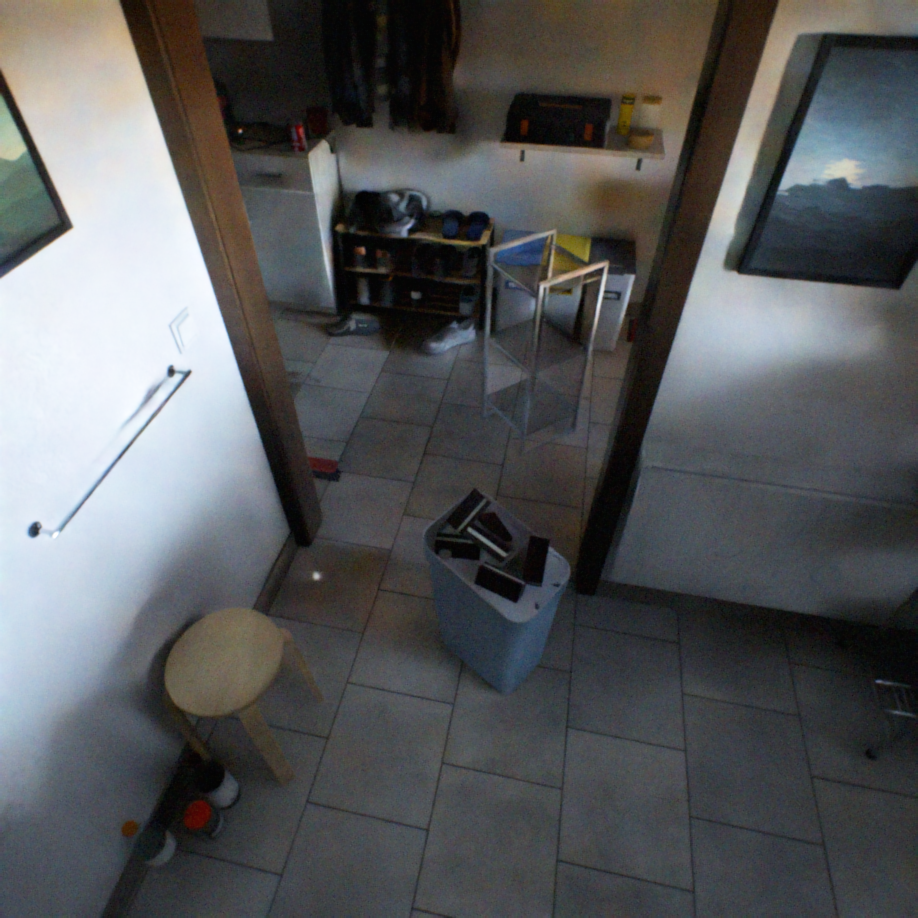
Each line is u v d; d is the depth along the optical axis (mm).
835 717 1820
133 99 1145
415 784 1690
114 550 1275
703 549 1677
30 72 929
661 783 1693
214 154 1321
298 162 2738
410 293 3344
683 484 1528
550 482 2480
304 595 2109
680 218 1151
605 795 1671
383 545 2259
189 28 1182
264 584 2036
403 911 1490
